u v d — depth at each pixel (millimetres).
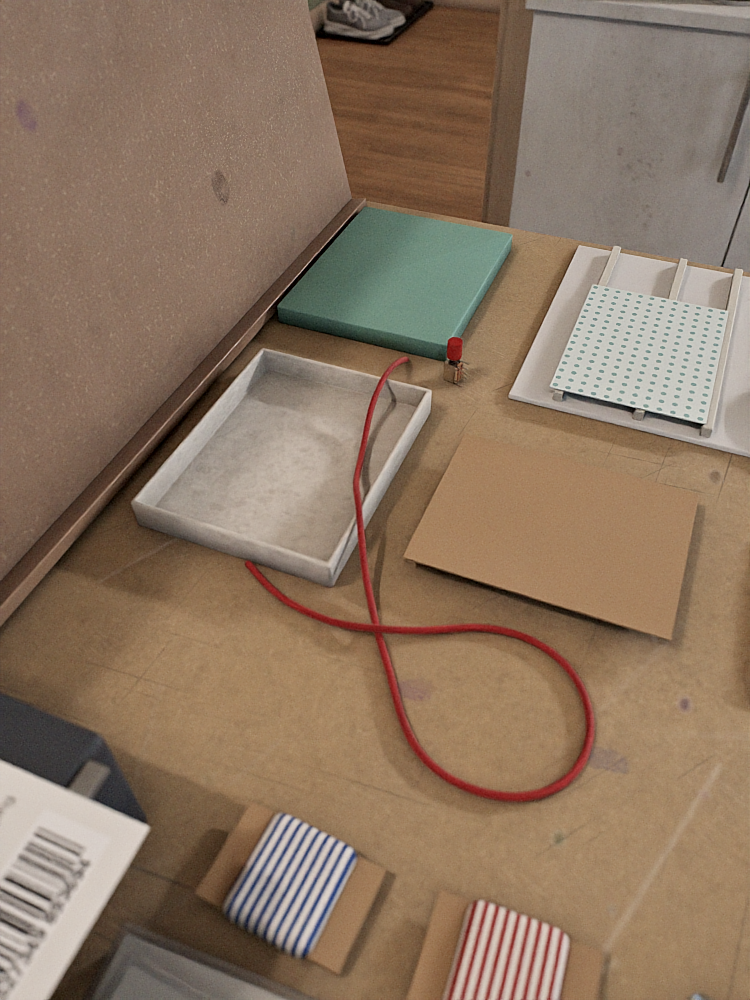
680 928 301
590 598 390
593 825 327
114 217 441
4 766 267
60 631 394
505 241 621
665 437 487
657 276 603
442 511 430
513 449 463
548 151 1407
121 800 300
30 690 372
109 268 442
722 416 494
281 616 399
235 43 516
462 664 380
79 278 424
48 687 373
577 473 449
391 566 420
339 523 437
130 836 251
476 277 586
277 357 520
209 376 513
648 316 554
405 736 352
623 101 1307
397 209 687
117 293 450
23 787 262
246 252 554
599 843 323
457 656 383
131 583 414
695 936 299
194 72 485
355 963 294
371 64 3173
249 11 525
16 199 384
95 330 439
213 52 498
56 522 430
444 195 2413
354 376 506
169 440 489
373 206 691
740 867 316
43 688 373
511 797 332
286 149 583
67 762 268
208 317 526
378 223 642
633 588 394
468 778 341
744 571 416
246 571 419
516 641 388
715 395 497
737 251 1400
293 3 568
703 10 1179
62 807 257
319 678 375
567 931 301
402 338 539
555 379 507
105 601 406
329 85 3025
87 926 233
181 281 497
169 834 326
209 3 489
